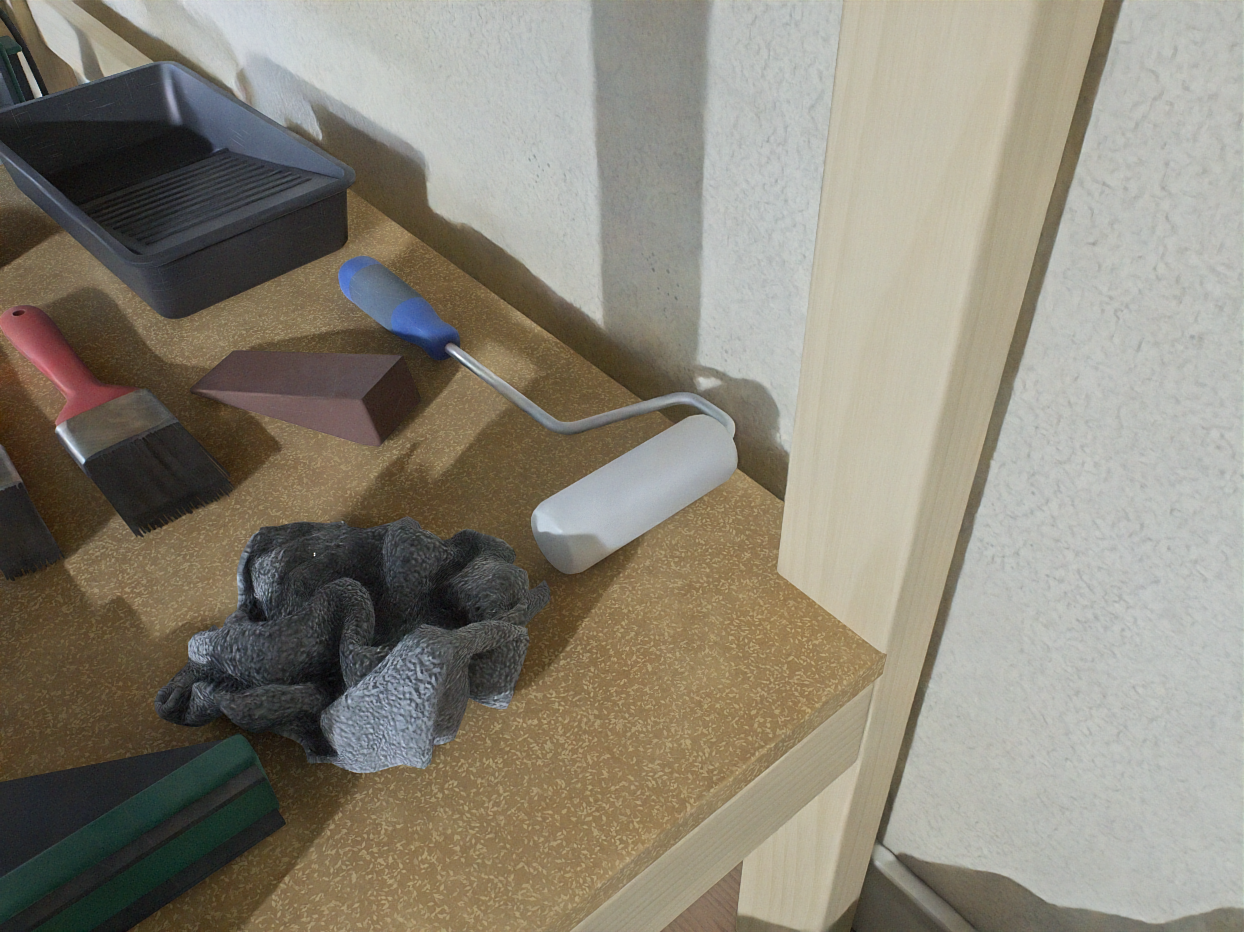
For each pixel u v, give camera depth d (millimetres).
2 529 504
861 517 427
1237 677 416
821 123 452
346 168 678
